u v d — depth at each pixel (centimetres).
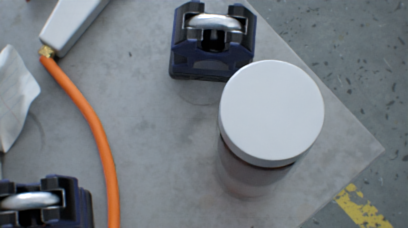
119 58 71.5
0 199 59.8
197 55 65.1
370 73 162.2
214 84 71.1
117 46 71.8
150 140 69.5
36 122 69.6
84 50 71.6
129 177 68.5
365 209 154.4
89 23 71.5
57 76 69.2
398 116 159.9
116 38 72.0
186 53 64.8
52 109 69.9
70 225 59.7
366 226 153.5
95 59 71.4
